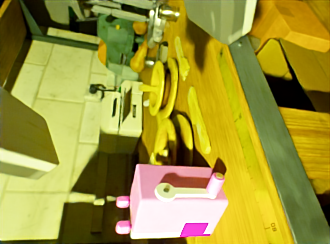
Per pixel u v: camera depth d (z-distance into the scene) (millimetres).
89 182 909
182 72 389
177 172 240
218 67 270
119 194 915
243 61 245
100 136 776
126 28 987
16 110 59
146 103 665
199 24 67
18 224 768
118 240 823
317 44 864
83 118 1063
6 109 55
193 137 325
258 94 219
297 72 590
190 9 66
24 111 62
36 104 1037
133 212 228
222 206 222
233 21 55
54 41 1256
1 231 745
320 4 946
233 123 226
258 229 176
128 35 911
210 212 224
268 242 165
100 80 1221
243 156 204
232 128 227
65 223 807
